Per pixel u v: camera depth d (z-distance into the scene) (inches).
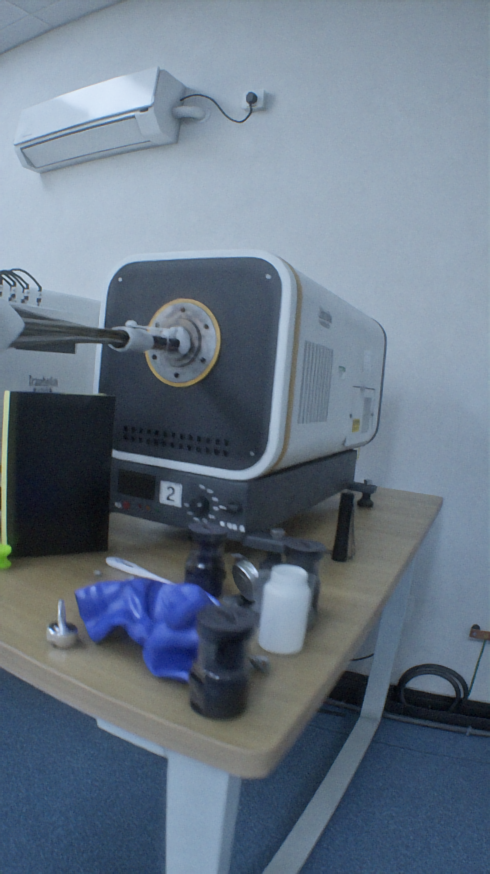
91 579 27.57
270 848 40.90
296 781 51.76
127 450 34.42
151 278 32.86
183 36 75.35
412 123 61.65
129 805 45.25
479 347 61.28
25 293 35.49
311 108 67.43
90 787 47.00
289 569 22.63
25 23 84.79
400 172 63.26
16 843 36.32
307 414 34.02
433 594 65.58
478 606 63.04
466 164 59.34
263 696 18.17
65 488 30.22
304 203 69.32
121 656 20.00
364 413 47.96
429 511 51.85
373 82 63.10
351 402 43.29
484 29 54.64
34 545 29.54
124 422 34.38
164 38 76.99
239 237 73.79
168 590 21.80
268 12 68.39
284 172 70.12
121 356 34.18
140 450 33.98
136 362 33.70
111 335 25.89
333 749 58.09
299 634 21.62
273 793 49.51
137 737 19.17
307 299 31.53
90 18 84.30
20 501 28.76
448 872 36.06
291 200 70.07
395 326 65.63
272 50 68.91
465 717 60.91
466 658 63.86
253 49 70.21
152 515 34.08
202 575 26.47
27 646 19.48
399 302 65.14
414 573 66.56
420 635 66.51
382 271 65.70
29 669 18.70
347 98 65.02
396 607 60.30
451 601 64.58
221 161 74.11
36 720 57.10
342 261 67.83
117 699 16.93
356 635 23.82
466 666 63.87
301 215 69.65
